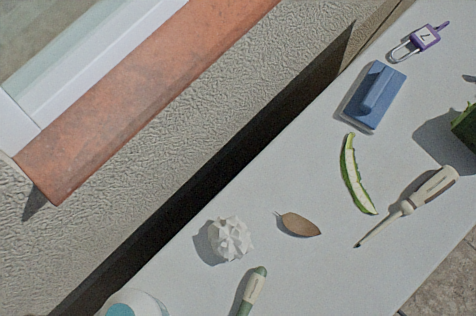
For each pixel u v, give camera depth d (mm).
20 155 800
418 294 1807
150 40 840
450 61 1188
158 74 822
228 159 1468
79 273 1221
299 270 1081
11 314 1090
